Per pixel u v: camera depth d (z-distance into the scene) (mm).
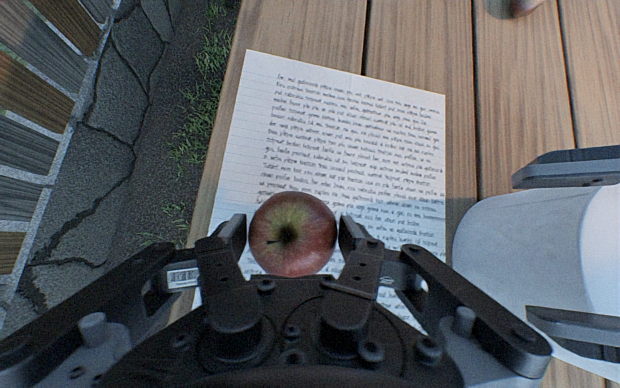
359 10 250
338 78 229
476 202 230
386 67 242
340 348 54
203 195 187
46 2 506
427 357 54
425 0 269
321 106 220
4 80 454
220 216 186
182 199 888
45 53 520
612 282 125
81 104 628
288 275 137
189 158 921
